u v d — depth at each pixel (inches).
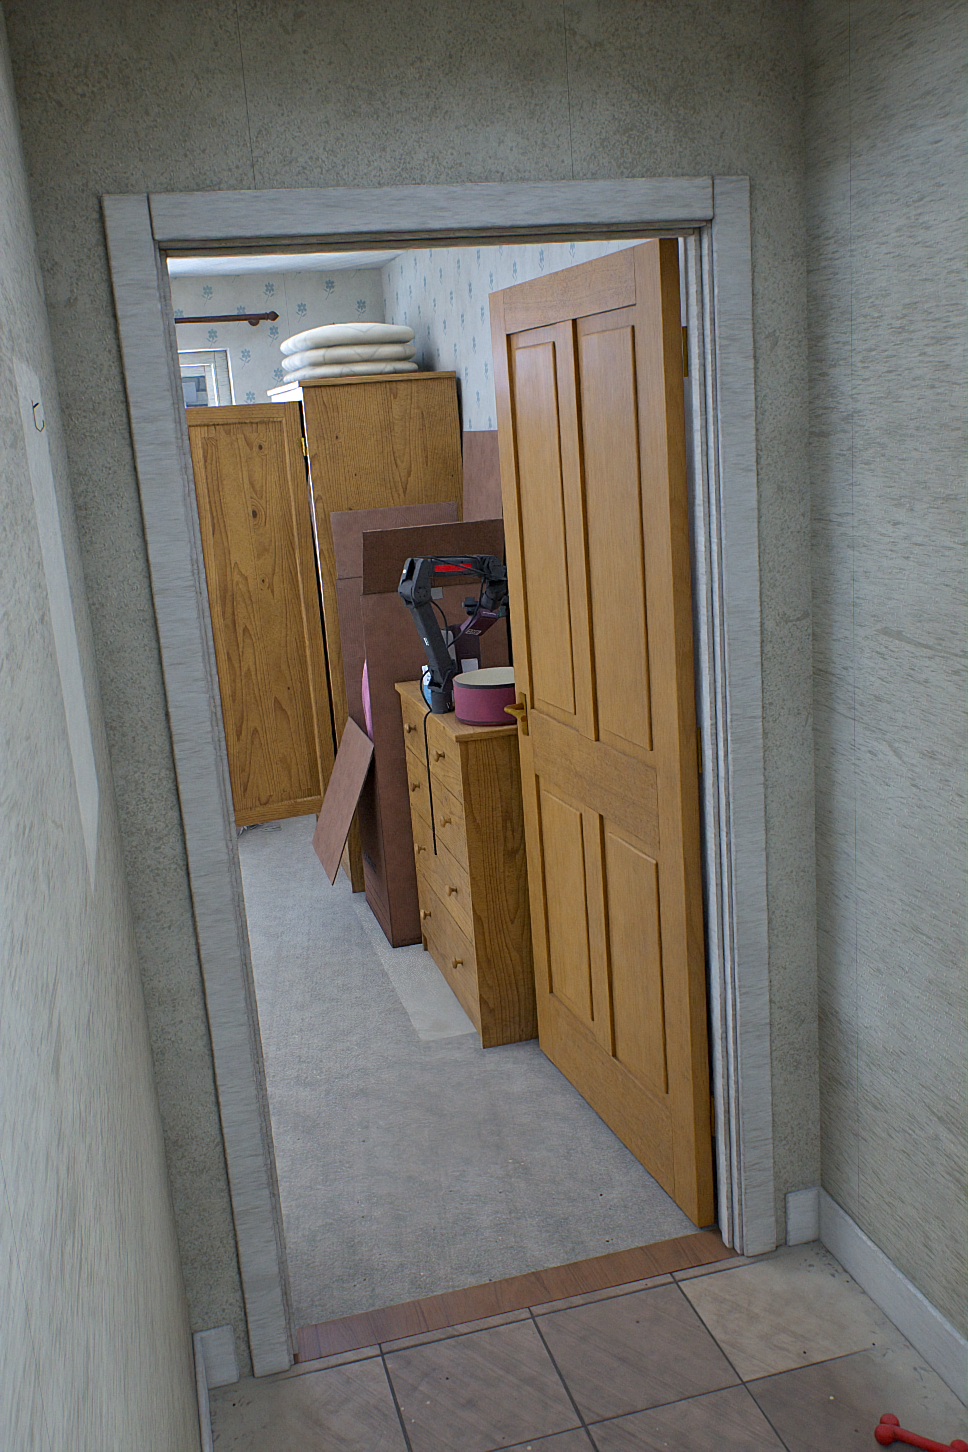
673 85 87.42
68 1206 27.90
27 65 77.37
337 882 203.22
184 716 86.79
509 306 122.23
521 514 128.12
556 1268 108.12
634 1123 121.71
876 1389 92.65
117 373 82.05
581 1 84.80
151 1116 76.38
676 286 94.53
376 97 82.74
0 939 22.88
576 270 107.21
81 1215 30.29
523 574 129.39
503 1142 127.38
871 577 89.40
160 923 89.84
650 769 107.50
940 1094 89.39
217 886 89.70
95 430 82.39
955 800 83.27
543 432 119.17
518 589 130.71
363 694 178.80
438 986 163.37
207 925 90.08
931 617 83.23
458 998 158.56
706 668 98.22
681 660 100.50
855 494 90.01
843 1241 104.87
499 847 141.98
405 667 168.63
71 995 35.14
